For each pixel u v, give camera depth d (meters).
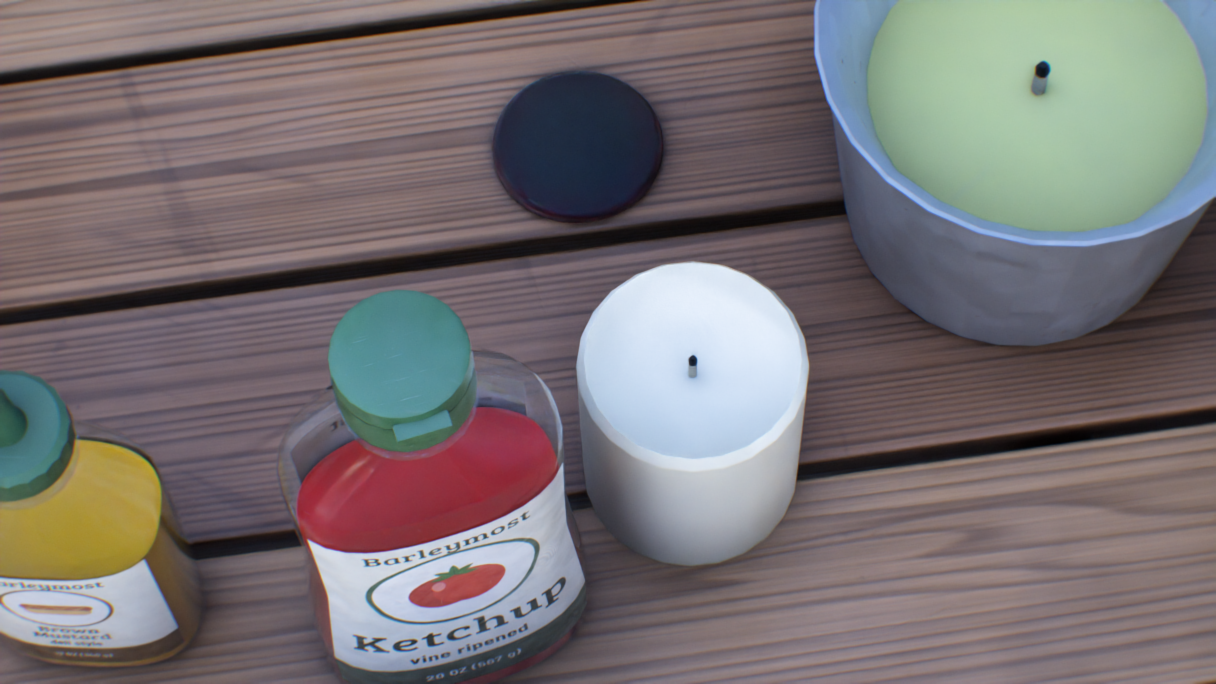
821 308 0.934
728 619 0.889
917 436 0.914
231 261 0.944
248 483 0.912
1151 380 0.921
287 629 0.890
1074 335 0.919
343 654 0.839
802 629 0.887
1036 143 0.872
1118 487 0.905
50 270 0.944
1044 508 0.903
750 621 0.889
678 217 0.949
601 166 0.950
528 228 0.947
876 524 0.902
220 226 0.950
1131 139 0.872
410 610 0.803
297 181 0.956
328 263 0.944
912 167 0.869
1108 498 0.904
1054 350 0.926
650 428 0.833
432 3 0.985
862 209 0.892
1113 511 0.902
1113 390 0.920
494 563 0.790
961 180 0.867
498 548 0.781
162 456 0.916
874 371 0.924
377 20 0.983
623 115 0.958
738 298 0.848
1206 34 0.880
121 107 0.970
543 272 0.941
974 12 0.892
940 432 0.915
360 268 0.949
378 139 0.963
